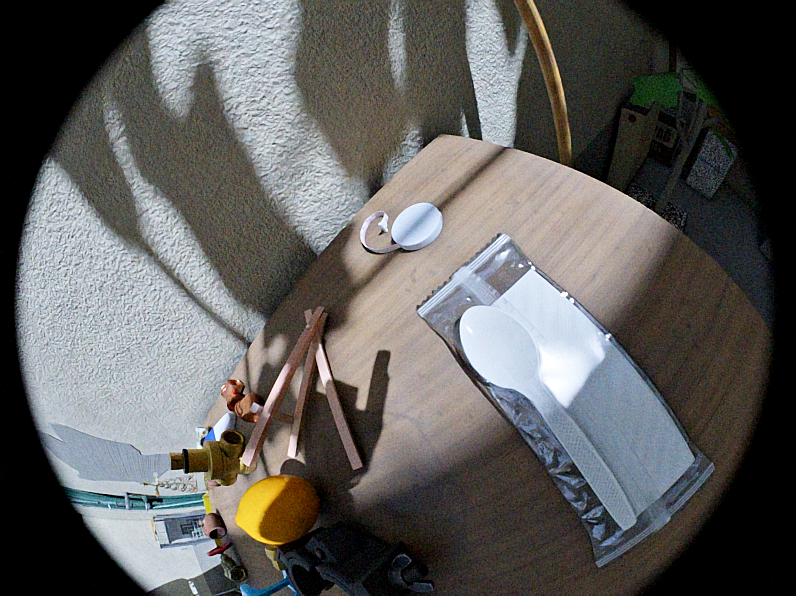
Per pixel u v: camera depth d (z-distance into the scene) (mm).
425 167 216
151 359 218
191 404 329
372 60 145
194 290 214
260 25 73
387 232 209
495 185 159
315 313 197
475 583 64
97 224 88
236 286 249
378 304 183
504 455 96
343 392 171
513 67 197
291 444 162
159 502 715
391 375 153
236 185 173
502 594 52
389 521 110
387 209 223
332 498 139
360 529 116
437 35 139
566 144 226
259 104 132
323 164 210
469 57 172
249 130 144
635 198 407
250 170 172
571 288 106
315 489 140
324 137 189
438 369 136
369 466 135
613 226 98
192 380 296
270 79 119
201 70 77
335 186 236
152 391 247
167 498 800
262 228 222
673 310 65
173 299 200
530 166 146
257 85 117
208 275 215
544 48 117
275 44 95
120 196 96
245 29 69
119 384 189
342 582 63
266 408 131
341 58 132
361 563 80
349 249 234
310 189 223
